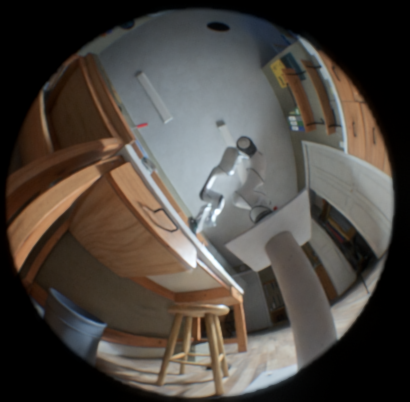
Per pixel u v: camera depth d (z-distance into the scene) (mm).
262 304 2281
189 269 440
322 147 941
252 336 1039
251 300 2565
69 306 129
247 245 383
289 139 1650
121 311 444
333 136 642
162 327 605
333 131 572
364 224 404
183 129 1693
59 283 193
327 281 955
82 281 340
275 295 2246
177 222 461
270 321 1671
